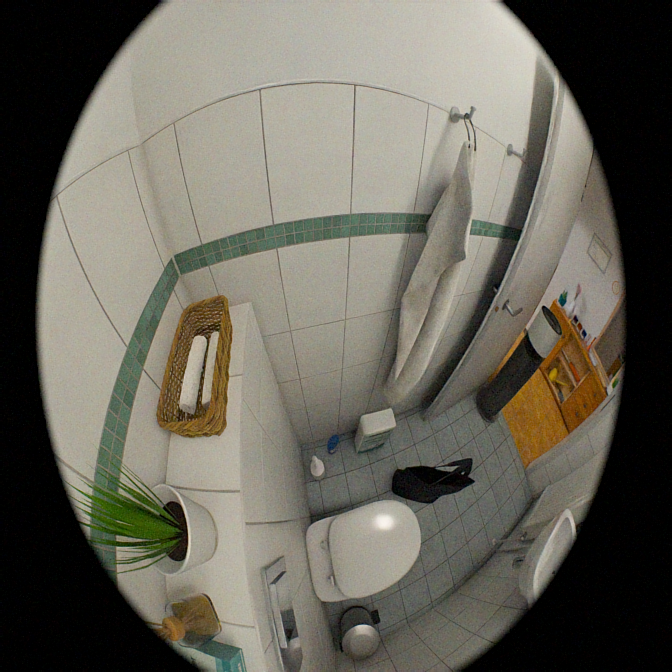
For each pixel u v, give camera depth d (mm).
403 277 618
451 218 405
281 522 426
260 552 244
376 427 1039
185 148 261
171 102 193
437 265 476
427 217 499
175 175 283
